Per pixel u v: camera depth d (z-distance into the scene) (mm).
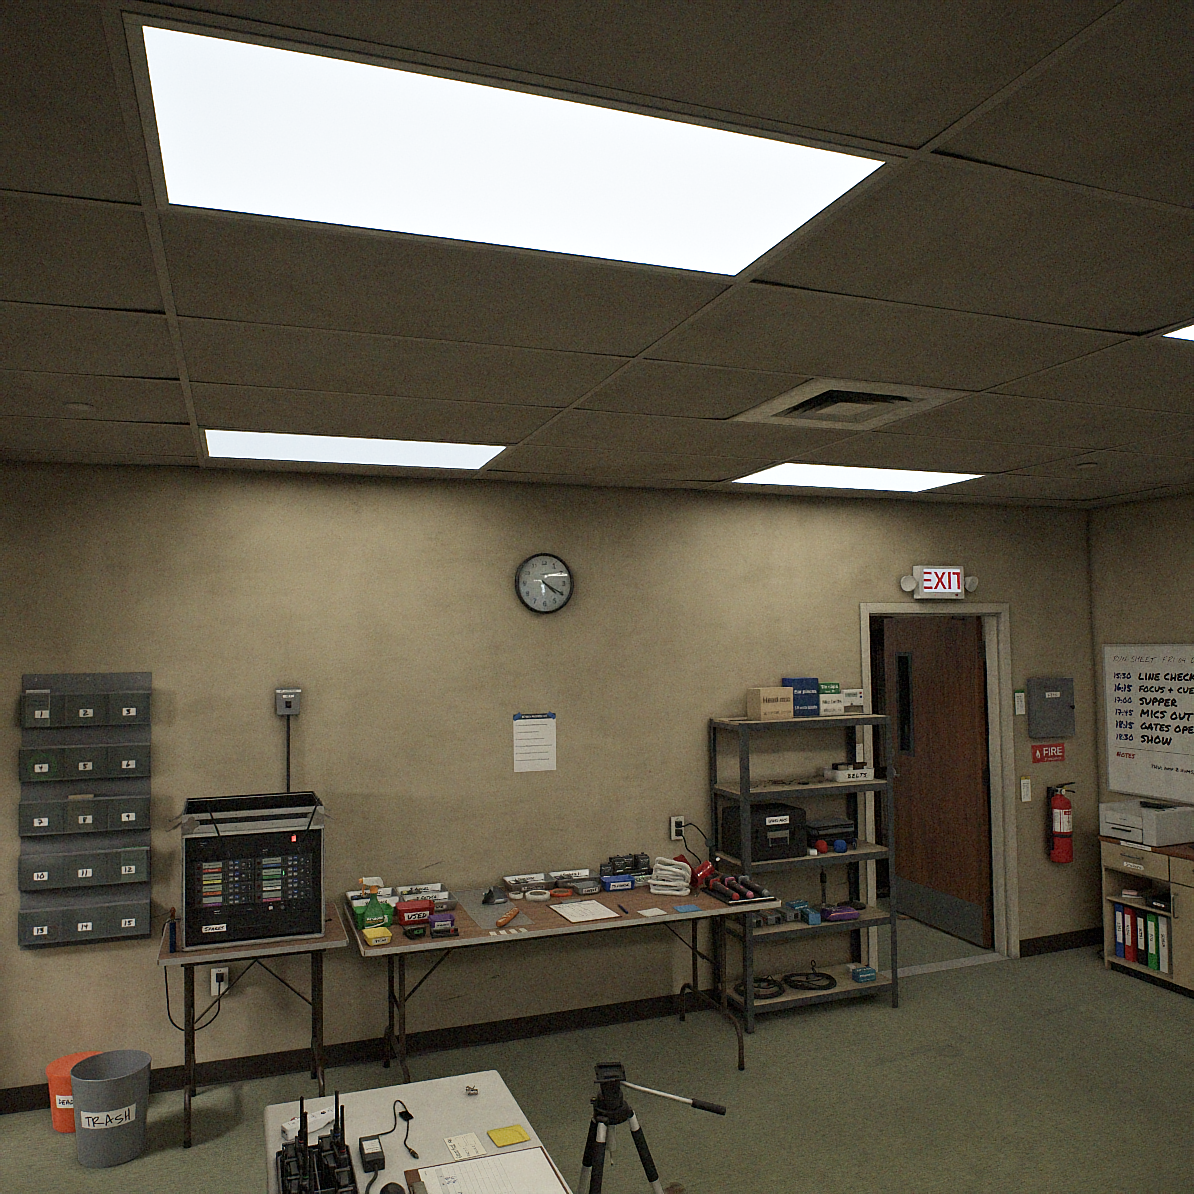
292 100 1407
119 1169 3451
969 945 5912
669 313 2357
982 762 5878
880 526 5489
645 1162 2626
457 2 1194
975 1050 4386
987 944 5820
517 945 4639
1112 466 4524
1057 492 5301
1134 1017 4715
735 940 5036
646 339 2558
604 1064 2672
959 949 5839
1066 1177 3314
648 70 1346
